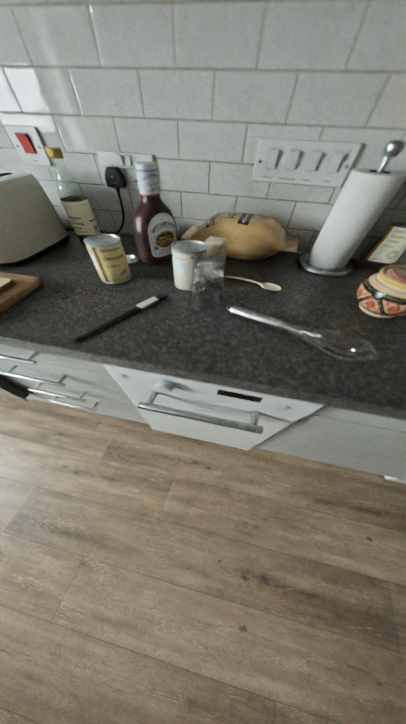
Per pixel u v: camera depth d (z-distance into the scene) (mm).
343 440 634
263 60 409
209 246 519
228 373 378
